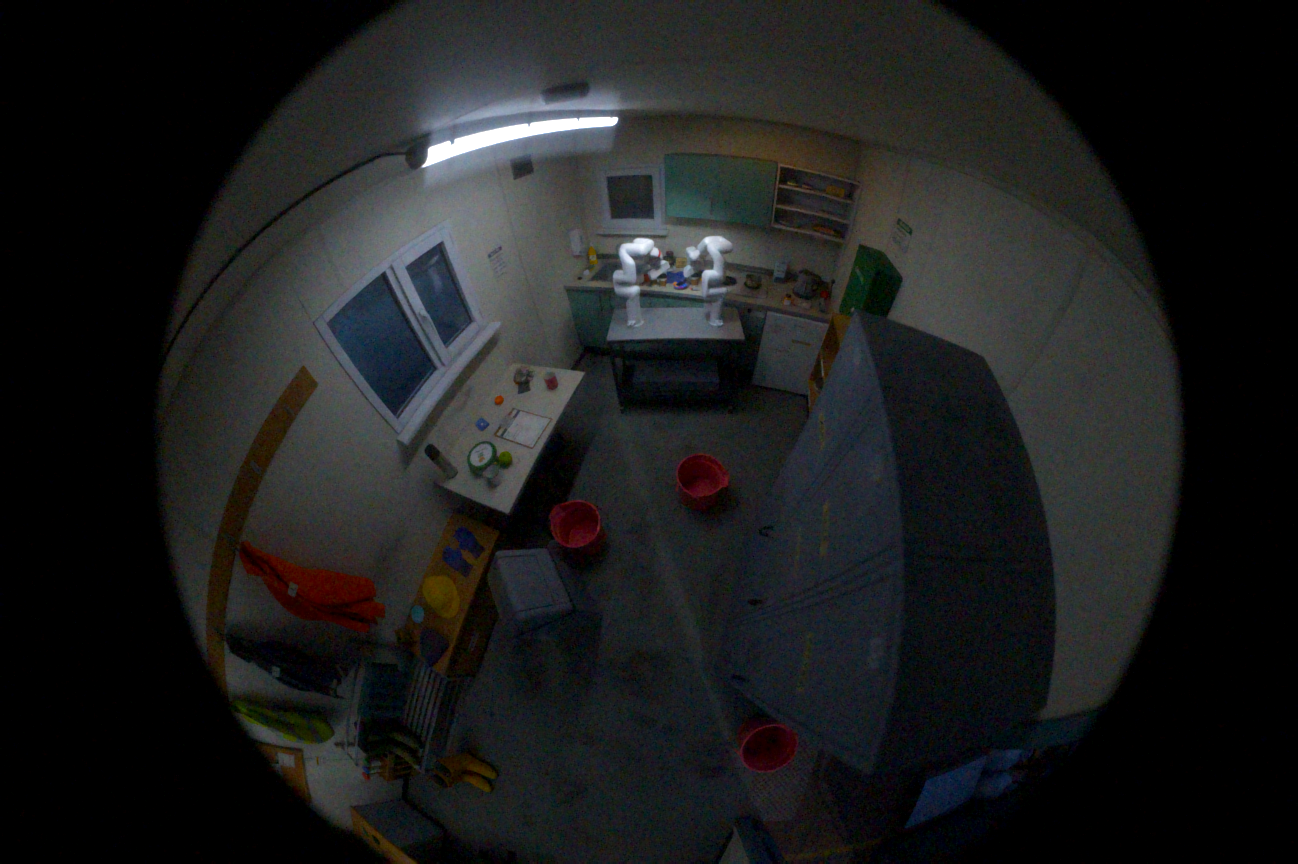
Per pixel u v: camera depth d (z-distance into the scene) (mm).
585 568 2014
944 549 322
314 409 757
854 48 95
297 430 676
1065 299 239
